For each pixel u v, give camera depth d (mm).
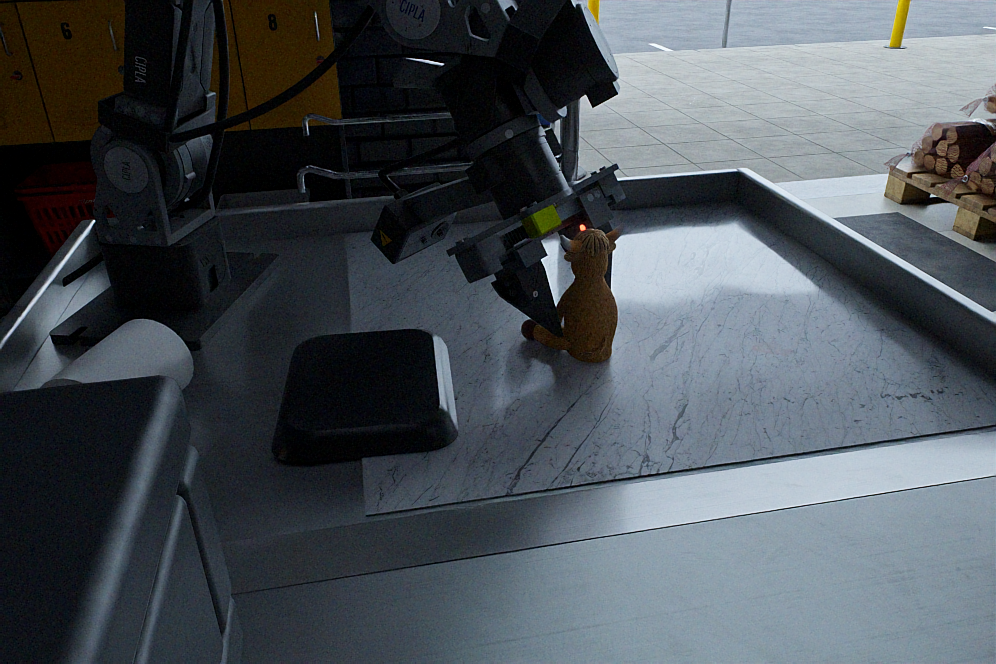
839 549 374
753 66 6469
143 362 504
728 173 900
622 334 628
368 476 475
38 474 218
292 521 442
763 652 323
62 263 699
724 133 4556
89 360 487
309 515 447
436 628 337
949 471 433
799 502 406
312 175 3022
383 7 514
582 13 514
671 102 5317
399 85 563
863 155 4100
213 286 695
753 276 722
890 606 343
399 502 453
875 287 687
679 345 610
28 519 202
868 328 629
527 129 551
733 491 434
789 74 6129
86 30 2274
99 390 257
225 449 504
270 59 2405
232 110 2451
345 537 418
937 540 378
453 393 552
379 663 321
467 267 536
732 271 733
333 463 489
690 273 731
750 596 349
